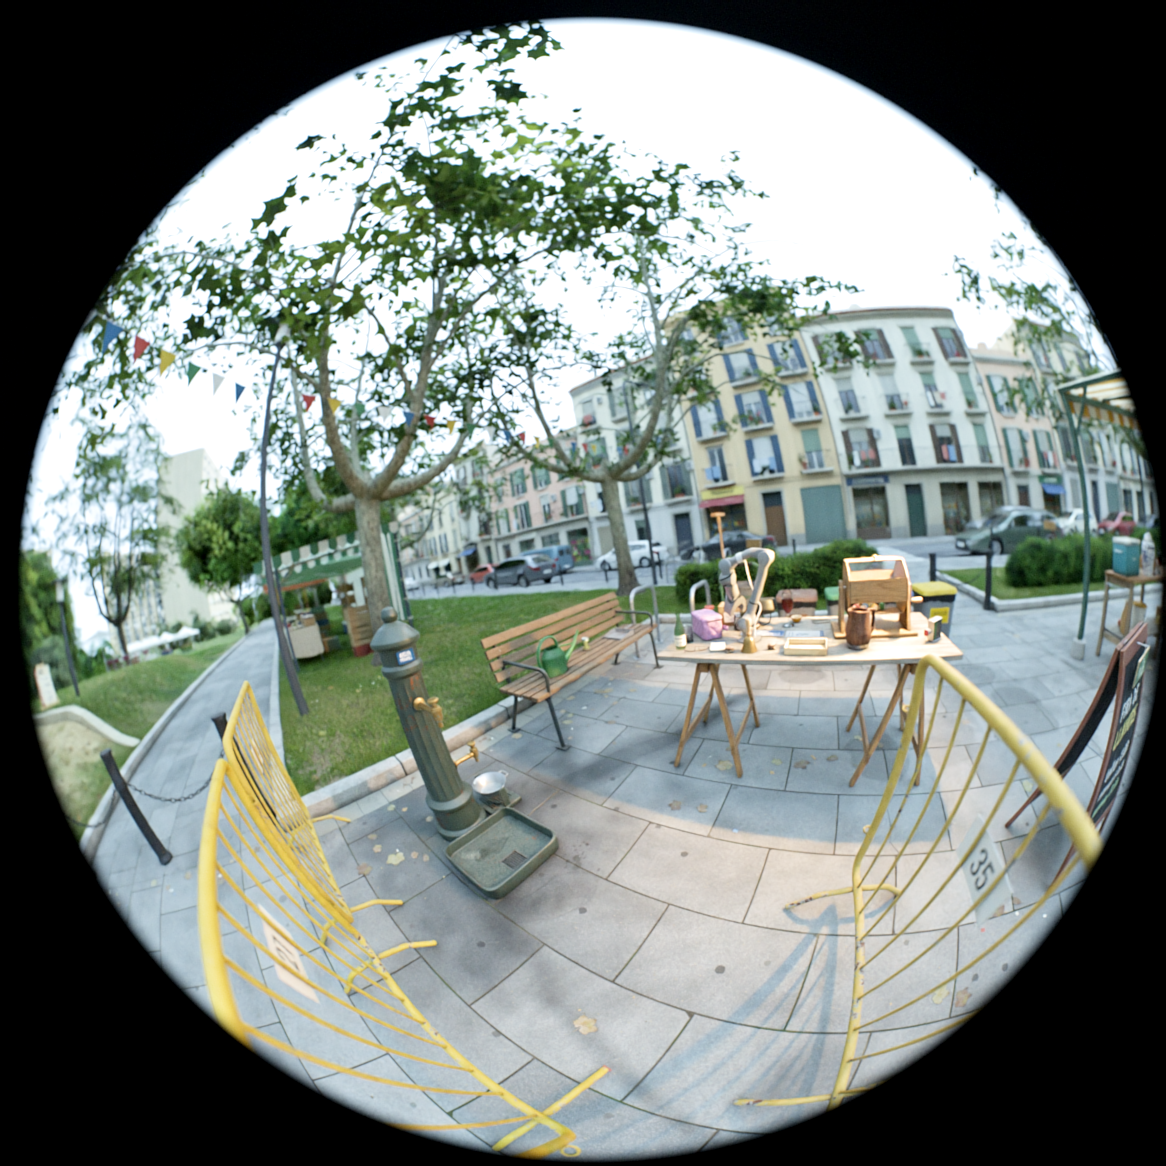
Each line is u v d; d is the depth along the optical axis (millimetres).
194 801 856
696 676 1582
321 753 1873
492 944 699
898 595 1081
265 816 486
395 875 989
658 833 1262
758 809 1246
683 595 5781
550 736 2338
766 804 1261
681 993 448
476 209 1698
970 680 1349
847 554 3832
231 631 34724
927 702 1434
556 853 1212
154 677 2474
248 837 857
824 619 1599
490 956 640
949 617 1793
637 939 711
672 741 2033
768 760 1588
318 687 3492
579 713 2657
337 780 1573
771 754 1632
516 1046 258
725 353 5317
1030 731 556
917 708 528
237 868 586
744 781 1479
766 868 893
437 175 1141
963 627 2118
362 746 2006
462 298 3414
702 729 2098
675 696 2679
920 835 637
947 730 1094
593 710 2677
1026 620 1460
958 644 1881
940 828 592
